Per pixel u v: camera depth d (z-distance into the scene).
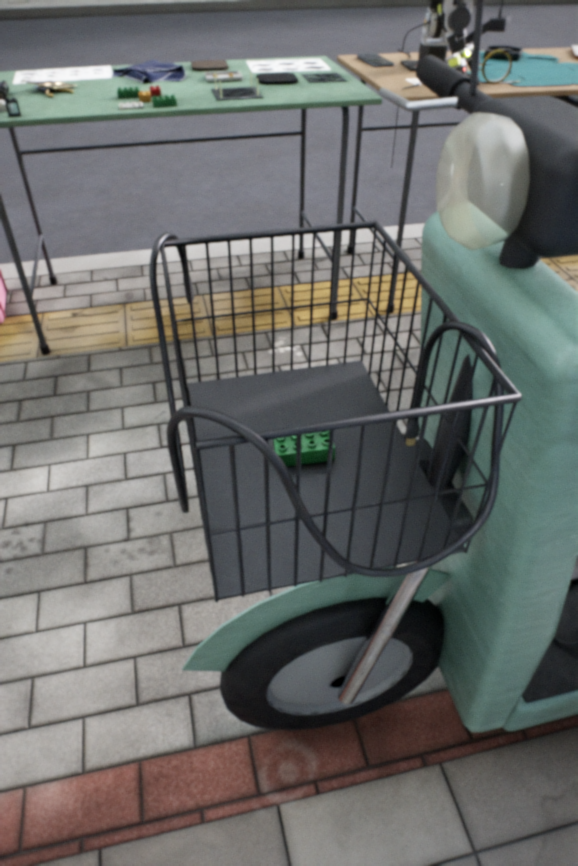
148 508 1.551
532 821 1.031
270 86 1.809
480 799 1.057
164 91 1.761
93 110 1.610
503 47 2.179
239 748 1.119
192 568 1.416
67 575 1.399
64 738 1.130
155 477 1.634
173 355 2.052
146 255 2.601
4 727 1.144
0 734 1.139
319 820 1.033
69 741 1.126
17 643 1.272
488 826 1.026
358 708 1.108
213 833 1.017
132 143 2.144
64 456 1.690
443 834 1.017
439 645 1.006
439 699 1.190
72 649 1.263
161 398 1.882
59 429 1.772
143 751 1.115
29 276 2.463
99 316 2.243
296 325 2.202
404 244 2.696
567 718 1.162
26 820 1.029
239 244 2.683
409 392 1.909
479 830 1.021
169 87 1.797
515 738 1.134
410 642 0.980
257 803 1.052
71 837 1.012
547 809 1.045
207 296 2.354
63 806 1.045
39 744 1.122
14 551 1.449
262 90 1.772
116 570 1.410
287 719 1.067
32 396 1.885
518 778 1.082
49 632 1.291
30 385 1.928
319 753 1.115
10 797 1.055
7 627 1.299
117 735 1.136
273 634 0.894
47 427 1.780
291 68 1.990
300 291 2.383
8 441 1.733
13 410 1.836
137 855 0.992
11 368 1.995
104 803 1.049
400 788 1.070
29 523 1.514
